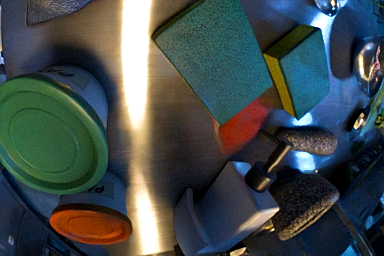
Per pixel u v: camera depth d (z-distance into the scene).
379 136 0.684
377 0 0.772
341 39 0.172
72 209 0.126
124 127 0.169
